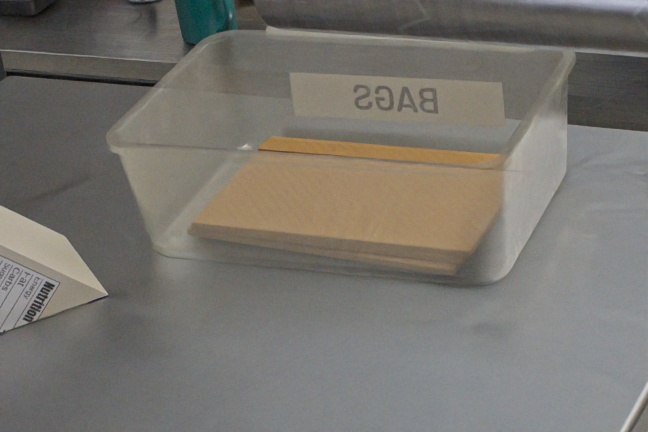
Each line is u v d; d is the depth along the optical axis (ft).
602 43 0.913
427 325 2.745
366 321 2.779
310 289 2.884
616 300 2.729
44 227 3.118
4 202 3.301
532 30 0.924
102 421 2.641
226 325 2.826
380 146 3.166
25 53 8.349
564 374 2.581
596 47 0.919
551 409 2.512
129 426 2.621
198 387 2.685
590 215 2.962
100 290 2.949
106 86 3.689
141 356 2.781
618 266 2.813
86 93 3.673
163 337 2.821
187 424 2.606
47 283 2.898
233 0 8.101
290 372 2.686
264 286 2.912
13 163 3.438
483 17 0.931
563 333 2.673
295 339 2.763
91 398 2.698
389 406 2.575
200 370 2.725
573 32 0.913
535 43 0.935
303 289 2.887
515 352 2.648
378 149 3.148
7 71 8.716
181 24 8.102
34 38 8.467
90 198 3.266
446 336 2.711
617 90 7.126
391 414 2.557
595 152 3.148
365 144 3.181
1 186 3.360
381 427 2.534
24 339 2.872
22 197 3.308
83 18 8.594
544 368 2.601
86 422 2.645
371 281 2.879
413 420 2.537
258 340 2.775
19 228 3.006
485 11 0.928
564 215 2.974
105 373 2.753
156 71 8.047
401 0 0.947
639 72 7.241
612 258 2.836
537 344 2.658
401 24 0.960
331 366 2.685
